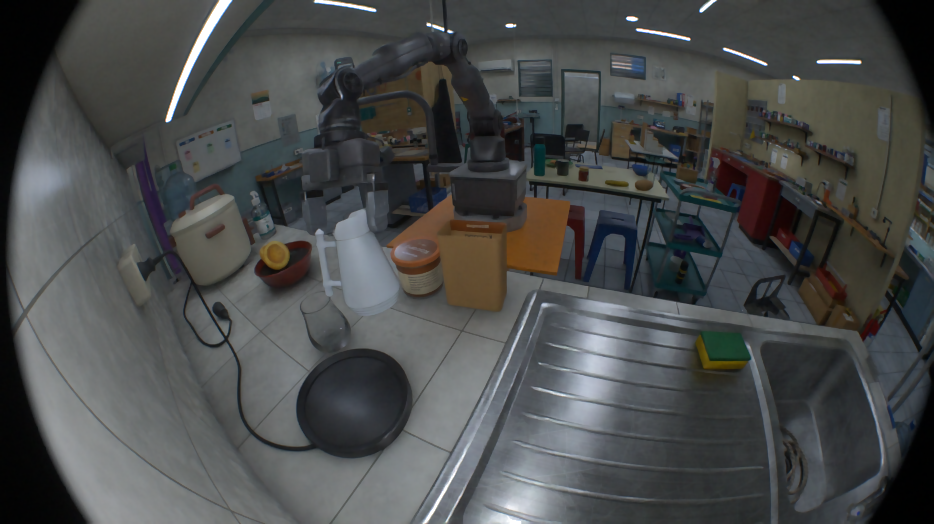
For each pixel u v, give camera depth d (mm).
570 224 1813
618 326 447
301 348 427
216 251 571
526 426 312
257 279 632
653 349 390
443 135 2296
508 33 5185
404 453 280
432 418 325
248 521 91
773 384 339
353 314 510
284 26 2417
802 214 1588
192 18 116
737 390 275
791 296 1373
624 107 5253
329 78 261
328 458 261
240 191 2809
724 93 2768
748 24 1555
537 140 1525
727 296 1569
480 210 830
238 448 236
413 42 354
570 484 236
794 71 1929
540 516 207
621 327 444
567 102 7671
